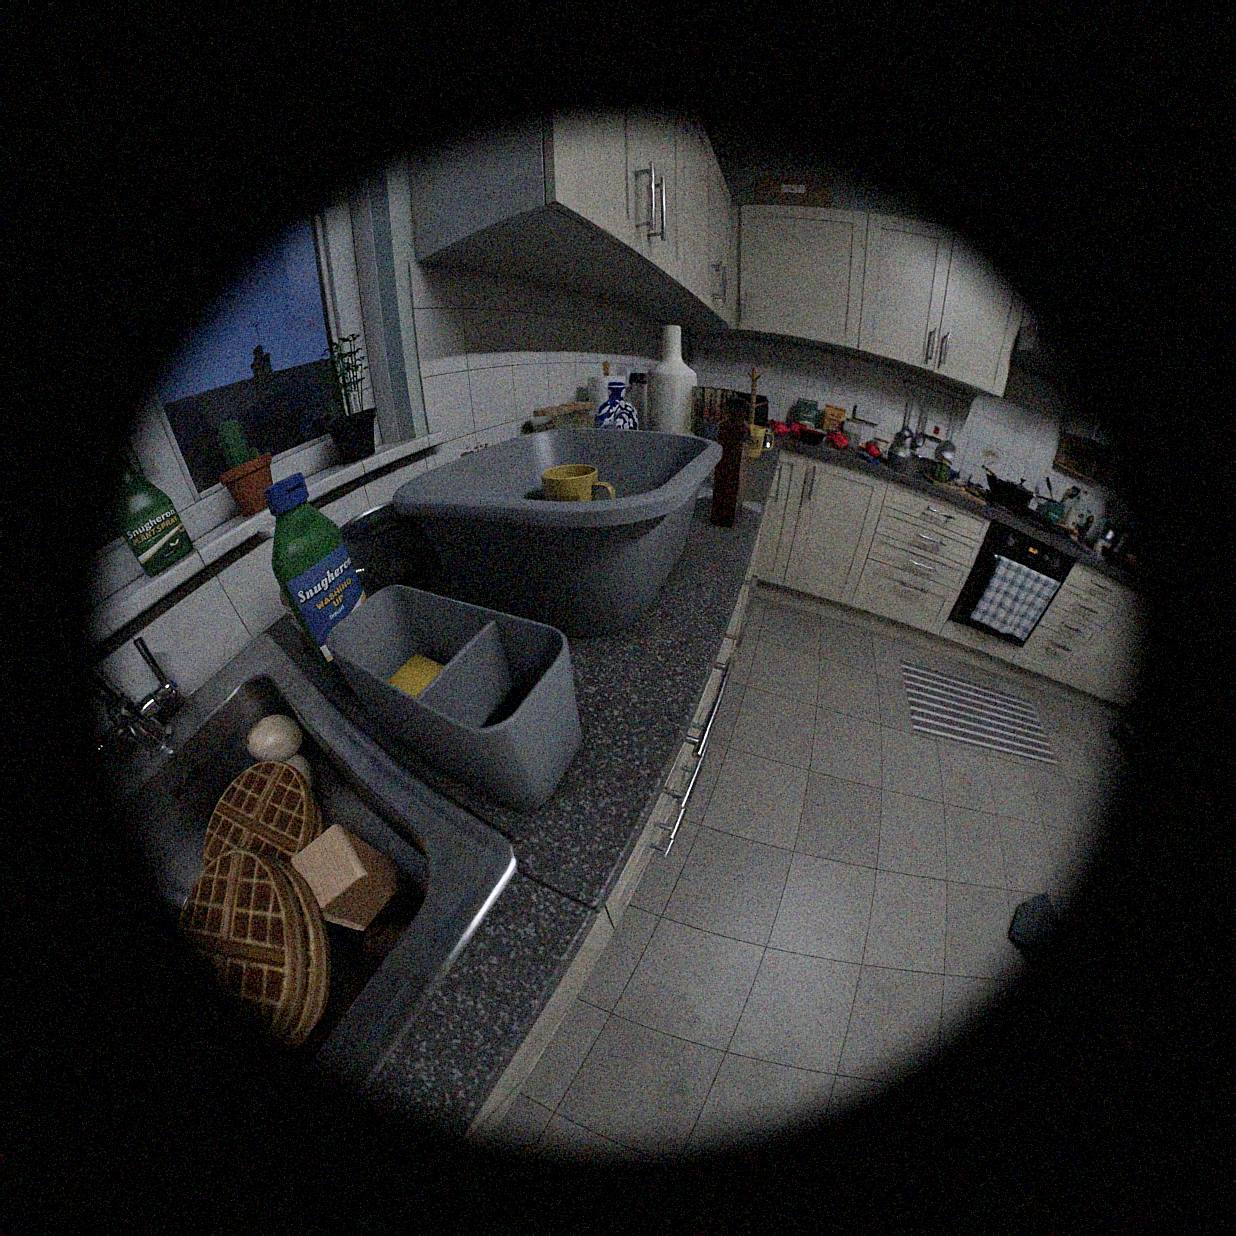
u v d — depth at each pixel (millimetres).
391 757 253
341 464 498
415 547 471
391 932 217
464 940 155
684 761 742
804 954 686
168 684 223
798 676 1543
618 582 320
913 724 1266
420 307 427
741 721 1376
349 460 473
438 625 279
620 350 1102
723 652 981
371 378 518
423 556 491
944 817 913
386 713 228
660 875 940
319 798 363
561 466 521
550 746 217
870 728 1287
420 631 300
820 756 1219
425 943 149
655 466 515
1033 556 969
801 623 1832
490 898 178
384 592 270
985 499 1149
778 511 1616
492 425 738
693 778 506
